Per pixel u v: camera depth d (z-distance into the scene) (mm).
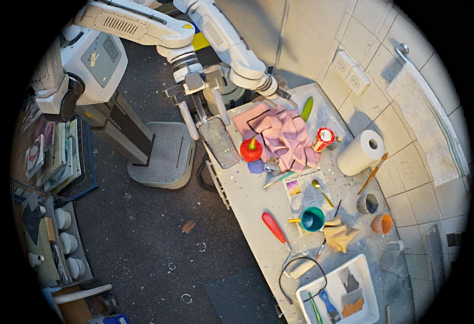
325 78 851
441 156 348
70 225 1478
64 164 1315
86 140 1858
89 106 753
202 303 1462
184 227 1631
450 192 390
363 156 629
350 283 680
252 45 1405
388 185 730
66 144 1479
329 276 697
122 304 1423
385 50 447
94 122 857
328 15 584
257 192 790
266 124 813
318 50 786
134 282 1493
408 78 363
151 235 1610
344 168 776
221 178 805
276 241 742
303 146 782
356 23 486
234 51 483
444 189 417
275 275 708
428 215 518
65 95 422
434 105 316
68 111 454
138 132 1297
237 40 478
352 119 811
